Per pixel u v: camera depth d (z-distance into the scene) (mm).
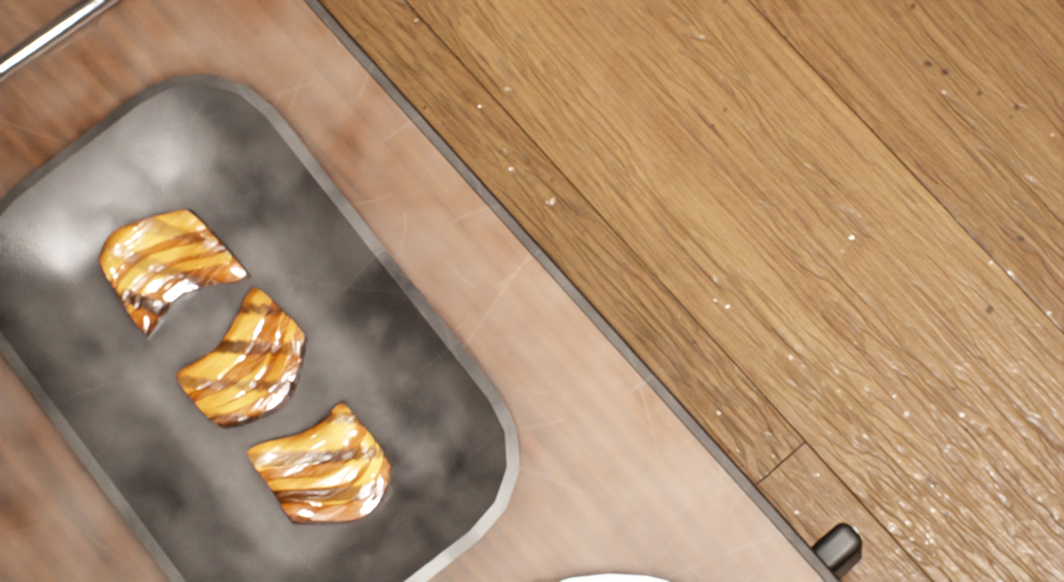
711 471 952
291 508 949
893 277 1692
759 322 1694
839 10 1730
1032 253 1687
